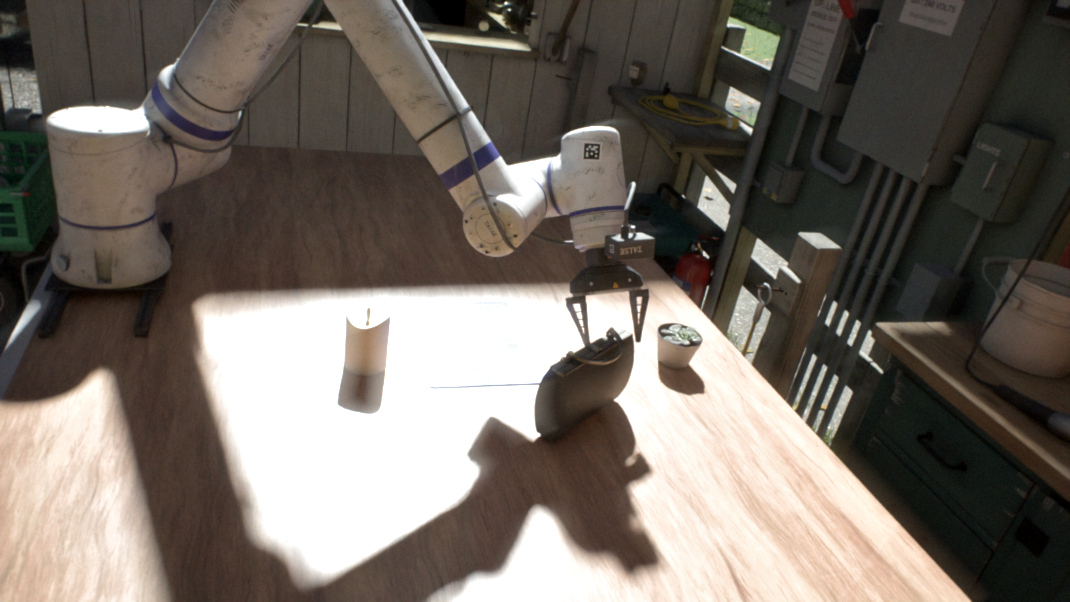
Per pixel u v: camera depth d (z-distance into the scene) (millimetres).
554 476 1184
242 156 2159
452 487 1127
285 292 1541
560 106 3568
